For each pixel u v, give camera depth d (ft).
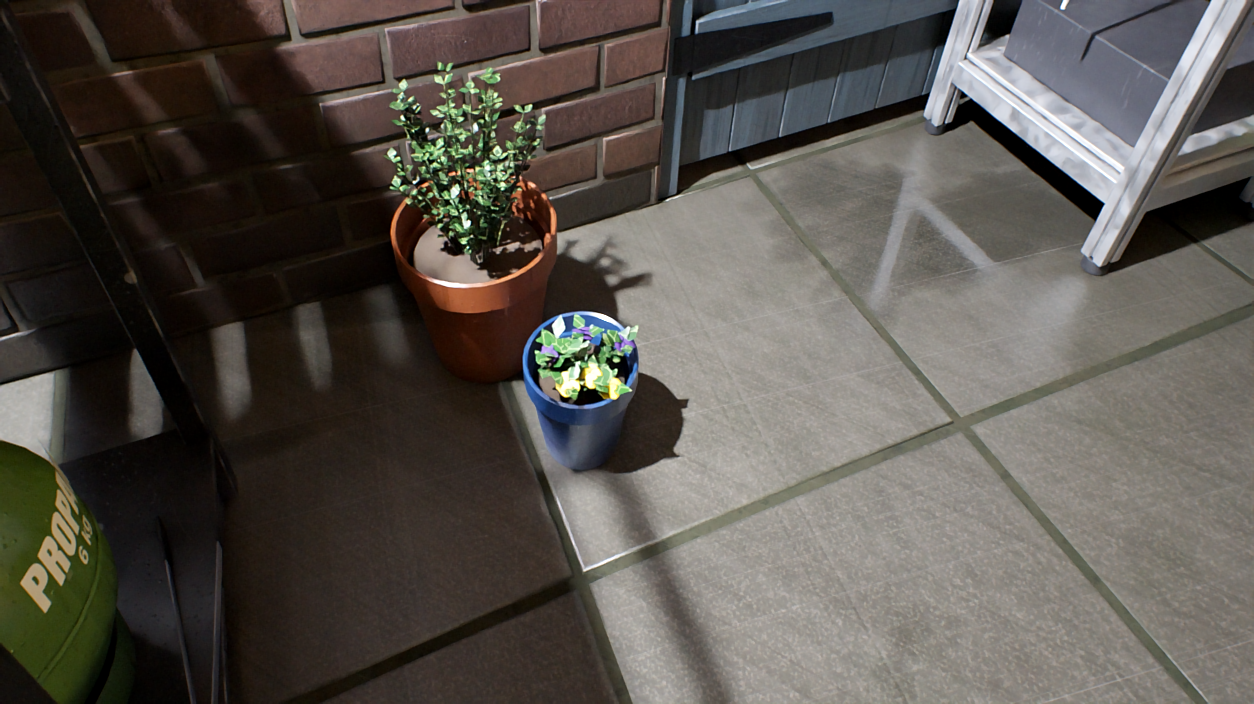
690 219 4.840
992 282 4.483
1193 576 3.375
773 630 3.188
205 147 3.661
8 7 2.273
